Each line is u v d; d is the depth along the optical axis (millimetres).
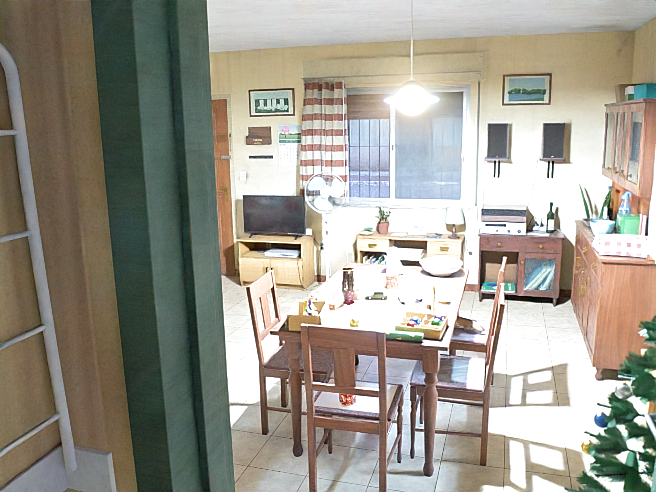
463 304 5777
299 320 2943
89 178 668
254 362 4476
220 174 6799
